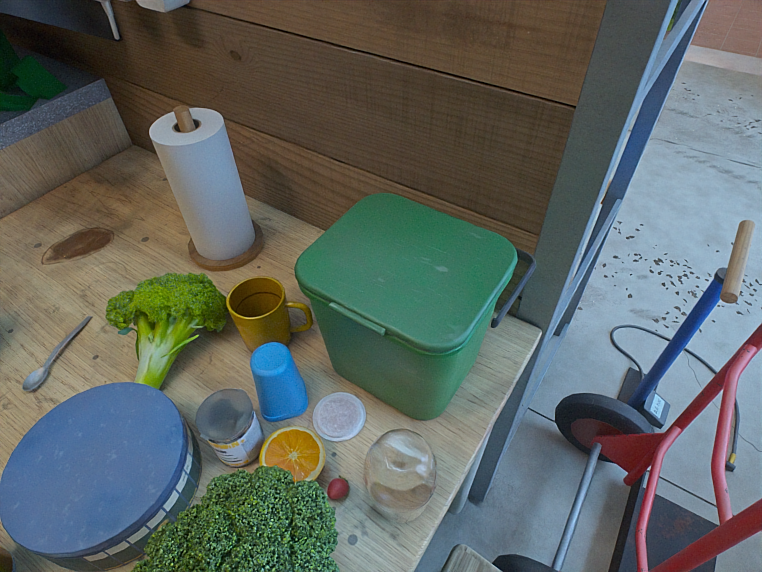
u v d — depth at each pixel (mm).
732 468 1315
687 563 716
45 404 670
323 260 561
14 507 504
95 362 714
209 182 724
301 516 398
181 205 762
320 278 542
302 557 389
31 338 747
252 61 738
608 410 1195
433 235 586
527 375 835
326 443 622
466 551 795
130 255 867
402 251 568
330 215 872
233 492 429
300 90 719
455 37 536
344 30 612
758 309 1698
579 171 548
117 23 872
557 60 491
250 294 712
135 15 829
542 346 776
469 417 642
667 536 1214
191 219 774
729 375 793
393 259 560
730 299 937
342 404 651
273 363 589
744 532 601
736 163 2285
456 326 493
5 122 899
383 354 556
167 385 685
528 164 582
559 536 1225
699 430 1405
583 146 528
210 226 778
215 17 724
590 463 1214
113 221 932
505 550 1207
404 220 605
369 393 669
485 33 515
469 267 548
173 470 527
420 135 646
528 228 642
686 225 2001
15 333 754
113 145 1089
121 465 532
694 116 2579
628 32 438
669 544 1202
